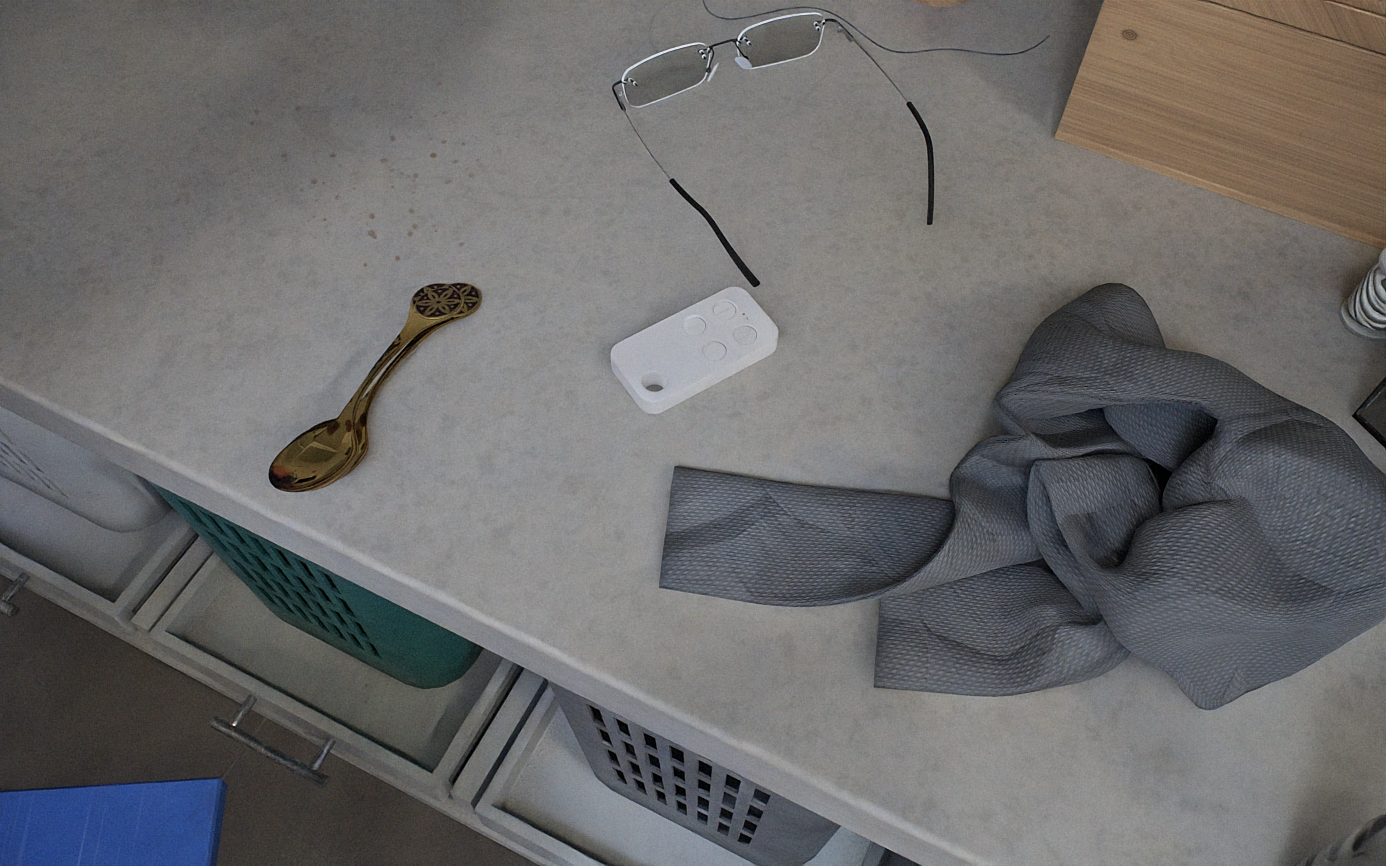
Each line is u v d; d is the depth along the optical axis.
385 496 0.534
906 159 0.650
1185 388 0.489
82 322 0.584
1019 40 0.703
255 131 0.655
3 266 0.602
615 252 0.612
